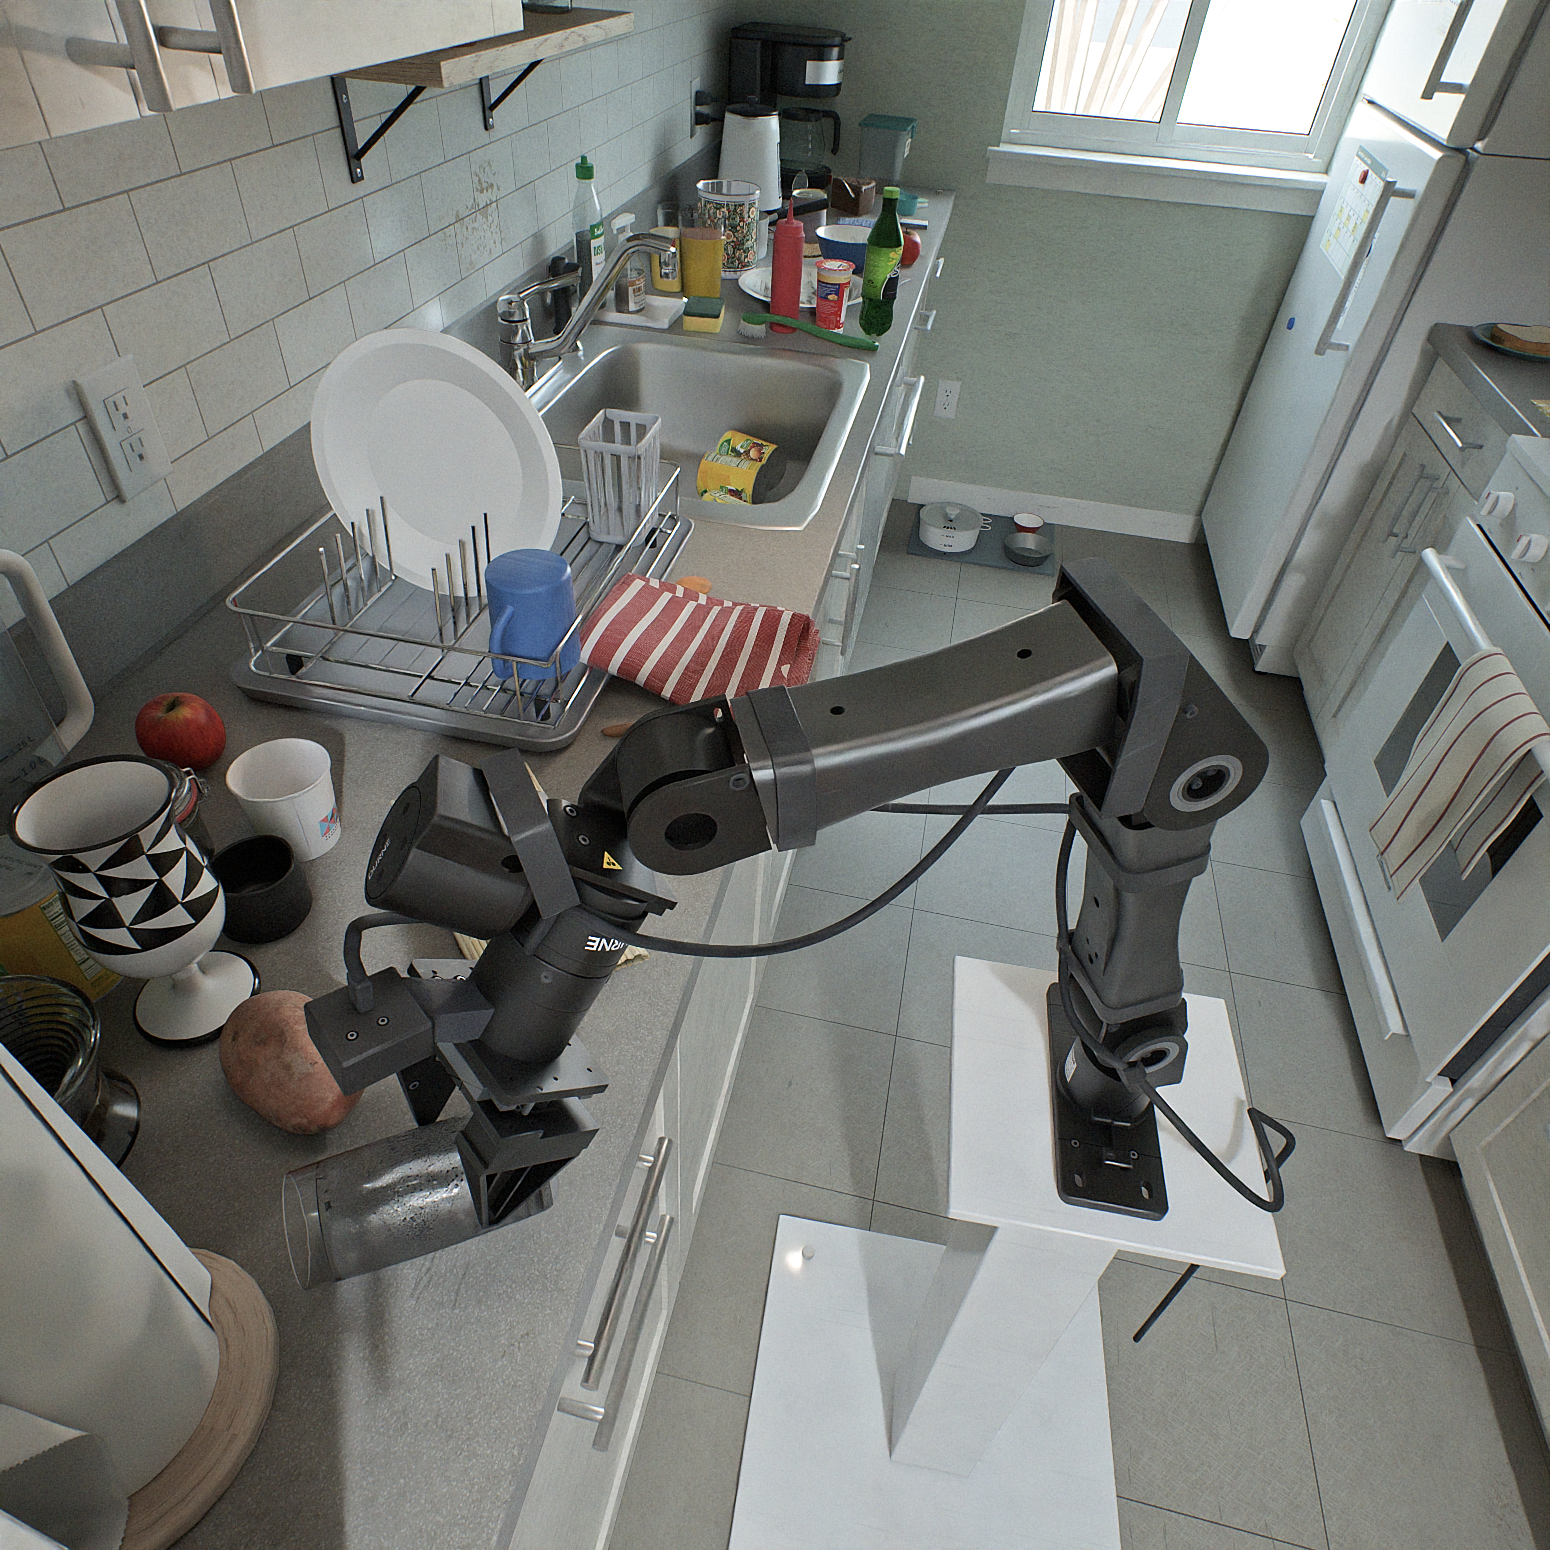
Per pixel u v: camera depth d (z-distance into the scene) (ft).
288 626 3.218
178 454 3.282
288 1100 1.945
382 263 4.196
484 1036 1.613
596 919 1.546
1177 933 1.962
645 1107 2.147
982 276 9.409
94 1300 1.318
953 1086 2.546
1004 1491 4.148
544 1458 2.457
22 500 2.761
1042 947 6.367
